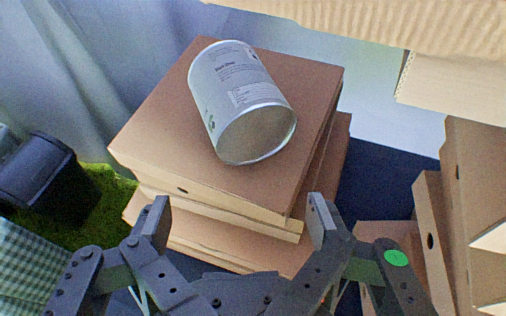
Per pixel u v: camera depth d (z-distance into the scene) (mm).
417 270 400
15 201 1092
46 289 1038
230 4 132
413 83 146
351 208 597
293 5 120
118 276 139
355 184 623
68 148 1227
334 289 129
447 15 100
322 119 433
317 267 123
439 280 328
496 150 151
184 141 431
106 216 1429
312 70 487
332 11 115
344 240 144
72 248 1357
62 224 1324
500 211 138
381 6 106
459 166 279
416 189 400
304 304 105
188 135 436
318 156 453
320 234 159
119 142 439
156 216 161
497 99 136
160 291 112
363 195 609
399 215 582
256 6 128
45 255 1006
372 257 142
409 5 102
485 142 163
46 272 1022
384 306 128
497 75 127
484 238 149
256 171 397
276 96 343
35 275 984
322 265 124
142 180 490
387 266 131
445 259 323
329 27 121
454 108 148
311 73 484
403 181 619
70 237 1396
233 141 355
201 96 369
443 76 137
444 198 358
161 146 429
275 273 130
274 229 454
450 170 325
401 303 115
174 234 498
